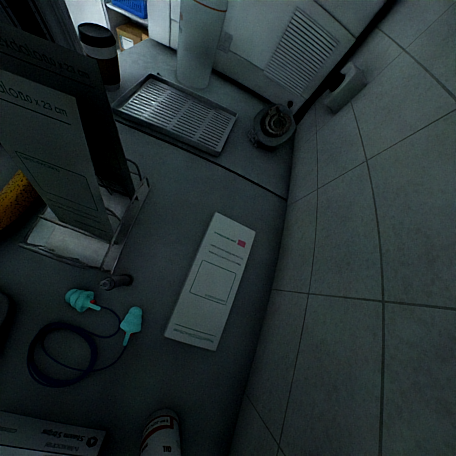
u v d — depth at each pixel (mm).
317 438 117
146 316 221
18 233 186
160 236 264
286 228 345
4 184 193
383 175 168
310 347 172
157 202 277
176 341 225
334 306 170
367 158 199
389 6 239
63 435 135
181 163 316
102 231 204
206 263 267
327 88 291
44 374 155
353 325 140
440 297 91
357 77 237
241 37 342
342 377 126
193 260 270
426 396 76
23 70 85
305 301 214
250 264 306
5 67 84
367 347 120
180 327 224
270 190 377
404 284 115
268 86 438
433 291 95
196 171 322
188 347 228
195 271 257
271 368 209
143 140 301
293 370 177
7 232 180
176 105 354
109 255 223
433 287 96
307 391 148
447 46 130
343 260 184
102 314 200
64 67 81
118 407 172
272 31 315
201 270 261
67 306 187
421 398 78
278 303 267
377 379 103
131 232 248
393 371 97
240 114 428
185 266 264
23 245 138
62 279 193
